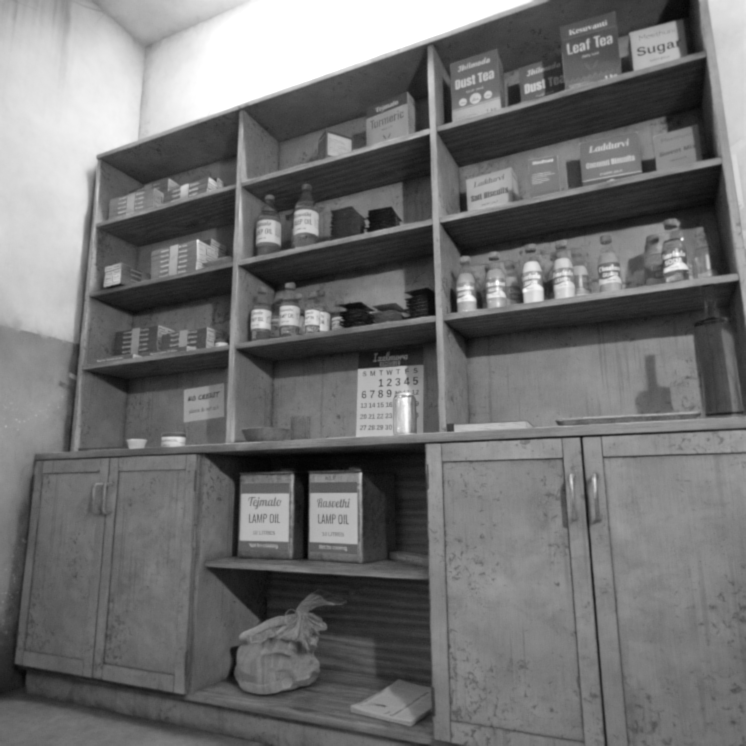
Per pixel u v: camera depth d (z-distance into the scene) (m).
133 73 2.787
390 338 1.865
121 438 2.436
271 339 1.923
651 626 1.198
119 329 2.481
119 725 1.695
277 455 1.959
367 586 1.867
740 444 1.184
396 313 1.786
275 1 2.537
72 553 1.945
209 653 1.739
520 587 1.321
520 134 1.810
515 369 1.787
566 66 1.667
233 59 2.585
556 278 1.582
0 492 2.036
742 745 1.101
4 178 2.158
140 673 1.729
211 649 1.748
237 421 1.960
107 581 1.850
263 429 1.791
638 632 1.206
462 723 1.318
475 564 1.373
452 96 1.816
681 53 1.632
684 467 1.224
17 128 2.224
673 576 1.197
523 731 1.266
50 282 2.287
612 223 1.740
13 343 2.129
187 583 1.714
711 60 1.478
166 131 2.313
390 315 1.795
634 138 1.680
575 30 1.677
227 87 2.570
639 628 1.207
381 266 2.057
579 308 1.571
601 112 1.708
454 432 1.449
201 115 2.610
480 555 1.372
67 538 1.967
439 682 1.355
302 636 1.689
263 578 2.006
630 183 1.518
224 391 2.260
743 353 1.414
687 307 1.571
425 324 1.710
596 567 1.257
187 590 1.710
